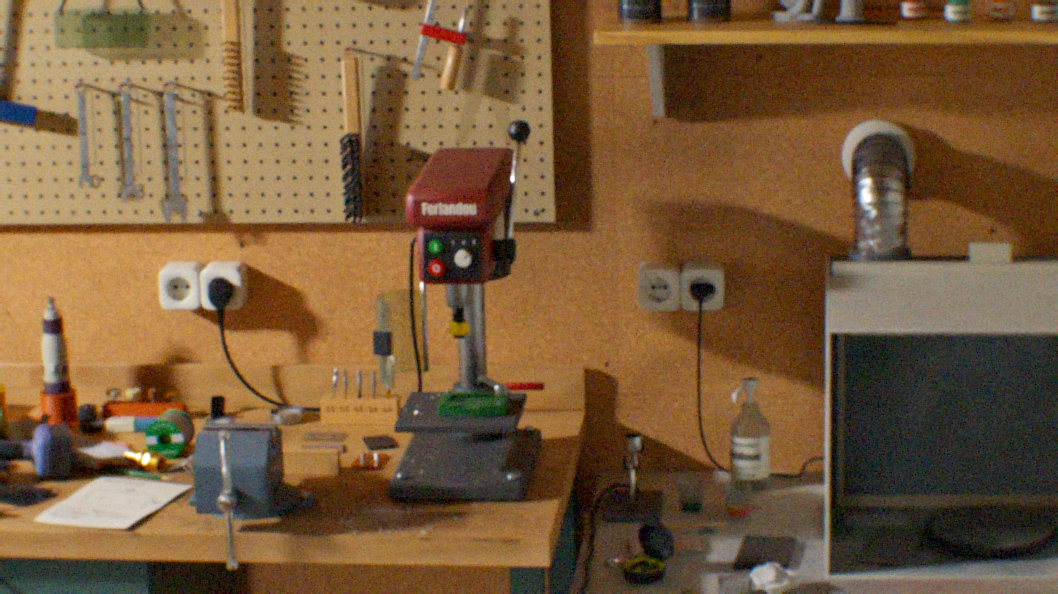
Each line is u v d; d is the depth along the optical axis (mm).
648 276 4215
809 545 3967
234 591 4405
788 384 4283
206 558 3798
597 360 4309
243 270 4315
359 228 4303
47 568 3854
